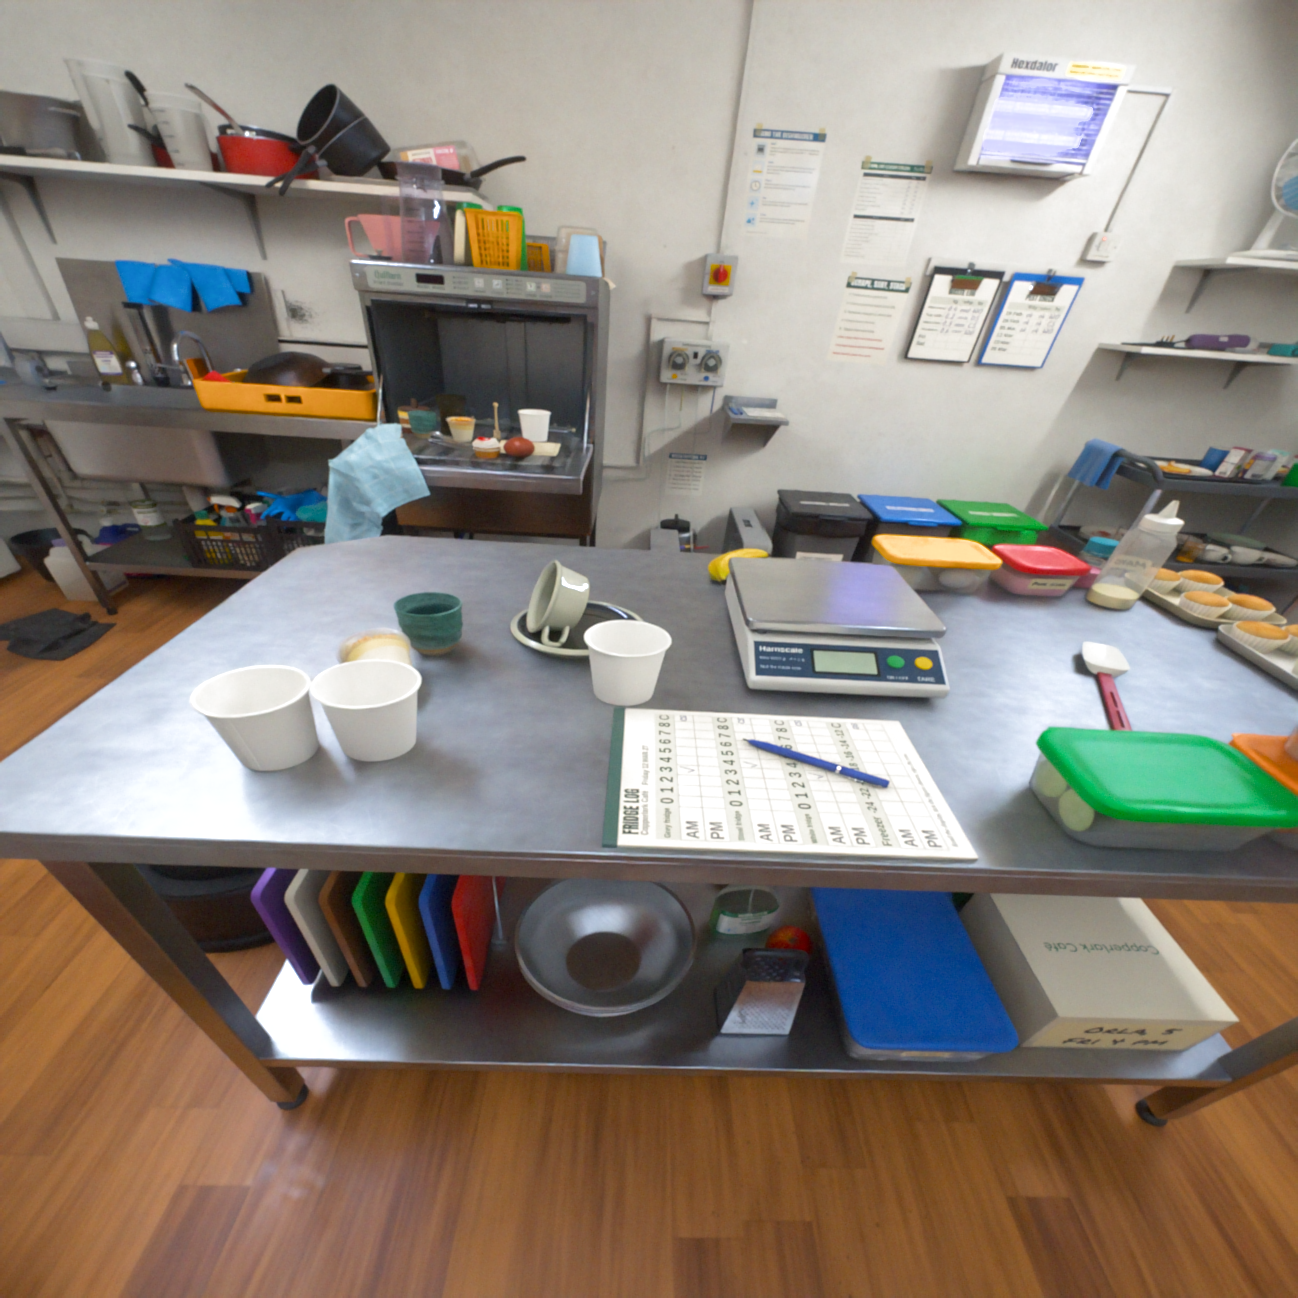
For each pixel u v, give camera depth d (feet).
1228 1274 3.071
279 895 2.807
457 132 6.272
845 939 3.367
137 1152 3.209
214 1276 2.835
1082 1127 3.593
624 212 6.694
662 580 3.316
